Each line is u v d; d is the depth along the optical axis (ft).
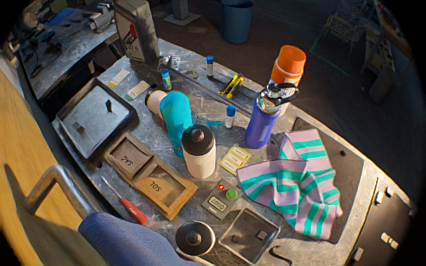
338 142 1.990
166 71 2.118
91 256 0.647
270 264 1.464
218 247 1.569
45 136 1.808
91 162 1.962
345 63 6.802
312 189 1.691
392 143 4.946
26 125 1.157
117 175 1.895
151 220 1.690
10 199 0.407
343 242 1.472
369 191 1.693
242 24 6.248
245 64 6.514
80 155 2.002
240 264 1.482
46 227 0.521
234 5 6.452
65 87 4.626
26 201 0.479
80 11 4.087
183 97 1.360
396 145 4.897
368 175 1.785
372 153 4.828
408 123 5.344
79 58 2.832
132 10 1.836
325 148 1.962
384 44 6.892
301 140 2.010
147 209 1.738
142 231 0.616
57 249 0.471
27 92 2.306
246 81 2.428
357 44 7.751
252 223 1.649
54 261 0.395
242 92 2.344
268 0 9.435
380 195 1.583
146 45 2.318
